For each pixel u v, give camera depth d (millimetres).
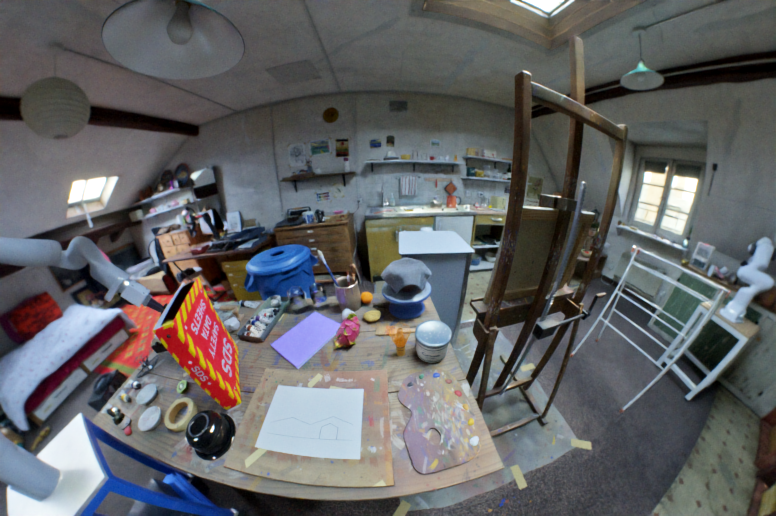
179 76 194
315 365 511
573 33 577
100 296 1091
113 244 1388
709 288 629
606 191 1864
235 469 201
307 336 608
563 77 1098
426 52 1135
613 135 366
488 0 619
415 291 719
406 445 315
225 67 250
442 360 540
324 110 1891
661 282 1293
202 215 1576
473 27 772
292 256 1367
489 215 2249
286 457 258
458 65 1303
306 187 2276
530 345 690
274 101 1671
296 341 582
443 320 1248
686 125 538
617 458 454
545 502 416
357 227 2636
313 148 2077
